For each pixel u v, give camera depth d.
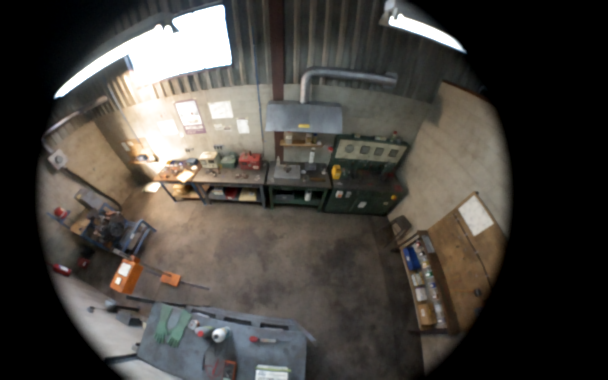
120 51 0.488
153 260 2.599
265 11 1.275
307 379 1.396
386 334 1.659
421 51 1.258
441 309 1.261
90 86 1.841
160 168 3.663
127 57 1.638
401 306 1.894
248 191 3.313
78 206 2.367
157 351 0.765
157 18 0.400
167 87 2.092
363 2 1.028
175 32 0.545
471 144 1.187
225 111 2.401
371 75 1.573
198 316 0.984
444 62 1.251
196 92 2.153
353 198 2.775
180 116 2.499
